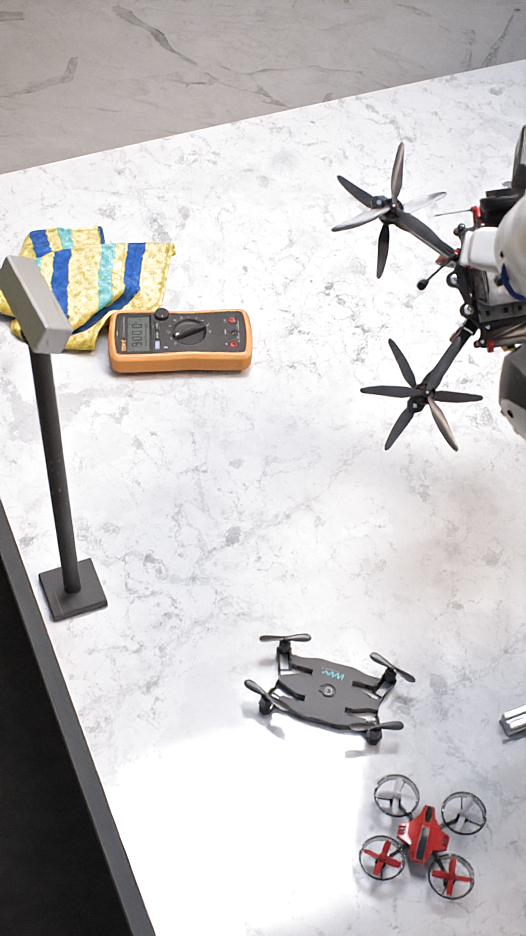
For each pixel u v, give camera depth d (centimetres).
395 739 132.4
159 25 171.9
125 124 182.7
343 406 158.5
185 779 128.9
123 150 185.2
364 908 121.8
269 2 175.7
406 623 140.7
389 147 188.0
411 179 184.0
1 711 210.4
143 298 166.1
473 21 192.2
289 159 185.5
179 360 157.9
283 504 149.4
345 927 120.7
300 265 172.7
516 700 135.6
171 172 182.8
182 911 121.0
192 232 175.6
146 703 133.8
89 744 130.8
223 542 146.0
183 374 160.5
